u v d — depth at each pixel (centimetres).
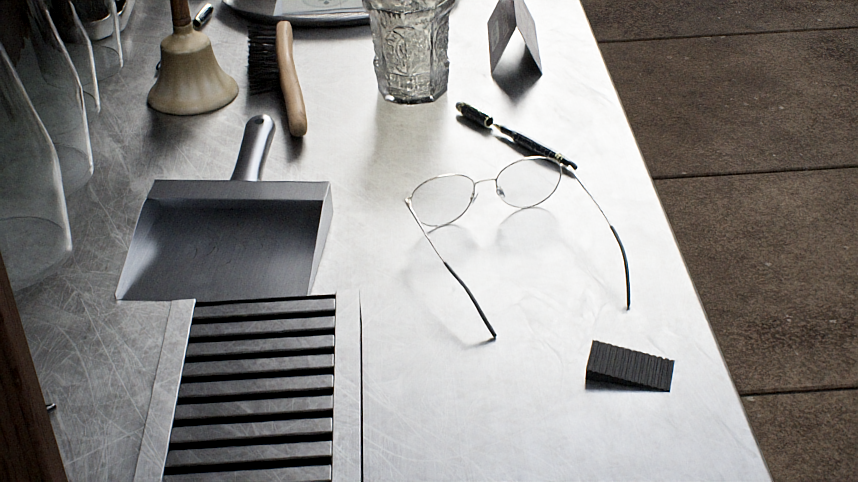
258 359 72.4
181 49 103.8
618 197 90.8
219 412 68.6
